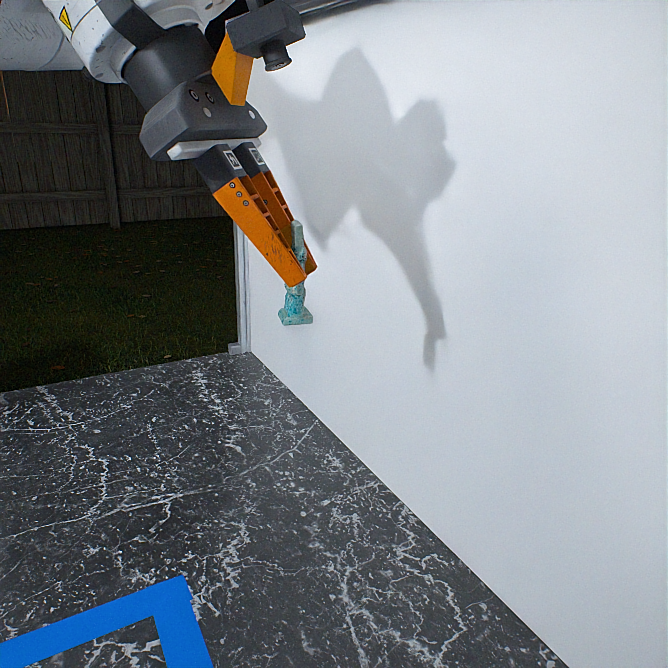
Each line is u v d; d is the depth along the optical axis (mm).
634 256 354
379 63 556
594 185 370
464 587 538
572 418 417
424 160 519
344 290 694
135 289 3836
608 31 345
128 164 5782
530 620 493
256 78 826
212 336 3119
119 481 674
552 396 431
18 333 3072
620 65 342
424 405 583
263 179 365
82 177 5605
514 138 423
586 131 369
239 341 1044
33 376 2546
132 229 5815
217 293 3766
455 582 543
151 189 5945
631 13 331
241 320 1017
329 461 727
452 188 492
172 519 614
